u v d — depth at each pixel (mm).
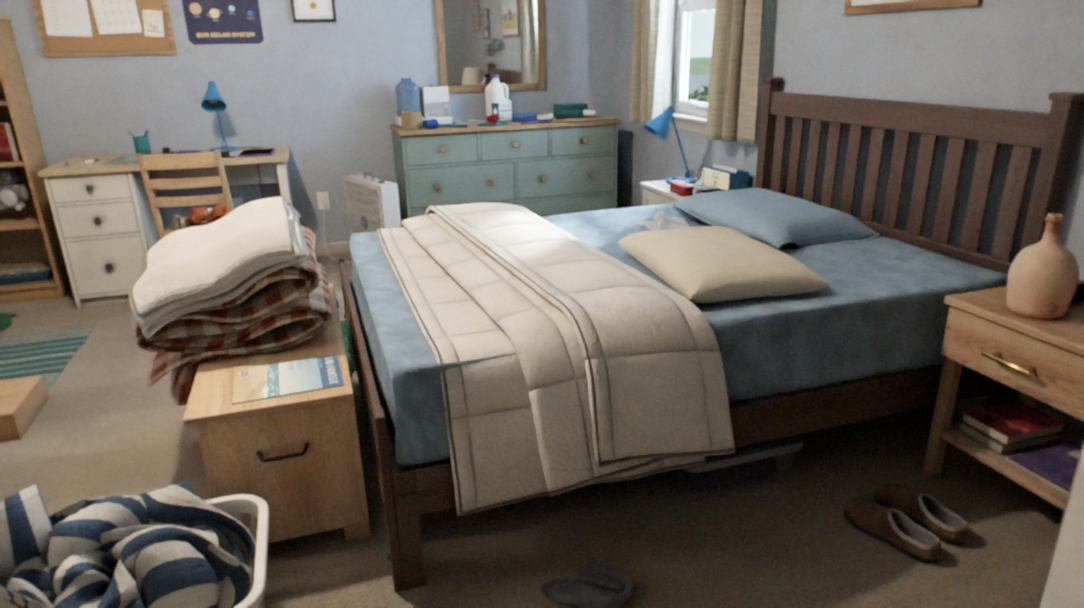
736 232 2438
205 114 4257
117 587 1369
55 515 1611
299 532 1928
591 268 2061
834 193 3044
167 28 4048
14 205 3933
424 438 1687
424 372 1648
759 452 2093
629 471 1800
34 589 1335
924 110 2470
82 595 1363
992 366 1928
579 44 4840
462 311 1980
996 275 2211
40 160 3973
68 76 3981
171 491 1616
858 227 2685
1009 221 2230
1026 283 1827
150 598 1360
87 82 4018
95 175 3679
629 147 4903
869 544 1933
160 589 1365
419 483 1715
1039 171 2098
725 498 2141
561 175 4600
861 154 2867
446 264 2301
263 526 1627
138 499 1594
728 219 2768
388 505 1707
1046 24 2103
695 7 4014
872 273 2280
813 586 1788
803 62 3124
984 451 2046
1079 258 2098
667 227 2843
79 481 2295
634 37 4270
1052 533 1960
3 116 3925
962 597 1742
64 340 3424
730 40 3329
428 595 1785
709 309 2007
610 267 2087
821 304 2003
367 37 4405
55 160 4089
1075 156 2072
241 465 1814
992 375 1931
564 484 1692
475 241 2401
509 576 1843
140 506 1584
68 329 3561
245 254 1982
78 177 3658
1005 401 2318
